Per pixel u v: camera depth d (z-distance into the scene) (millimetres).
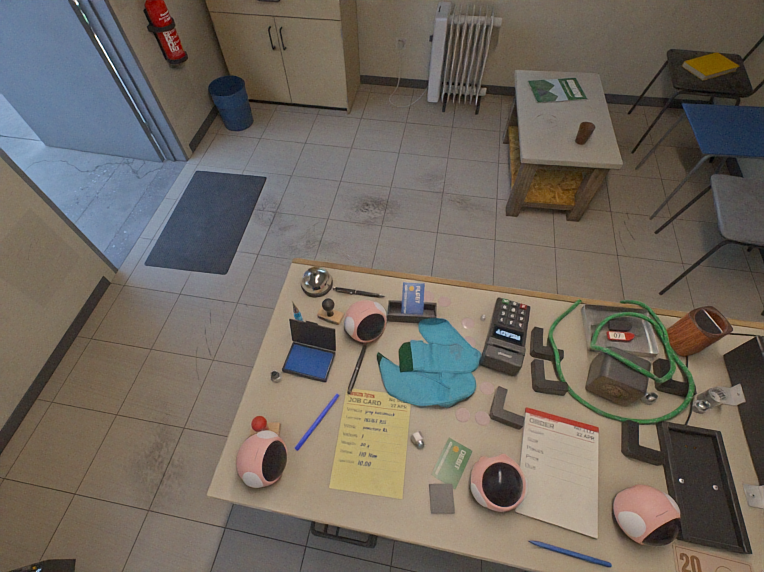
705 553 748
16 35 2207
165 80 2478
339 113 3038
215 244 2398
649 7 2489
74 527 1645
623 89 2905
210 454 1776
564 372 937
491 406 893
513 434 867
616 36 2645
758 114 2163
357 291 1057
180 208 2561
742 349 890
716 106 2211
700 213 2417
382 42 2945
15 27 2167
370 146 2830
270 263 2317
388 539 1507
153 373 1984
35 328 1879
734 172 2540
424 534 776
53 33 2144
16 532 1643
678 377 923
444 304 1040
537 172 2443
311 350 973
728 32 2522
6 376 1781
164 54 2433
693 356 948
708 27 2519
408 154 2774
